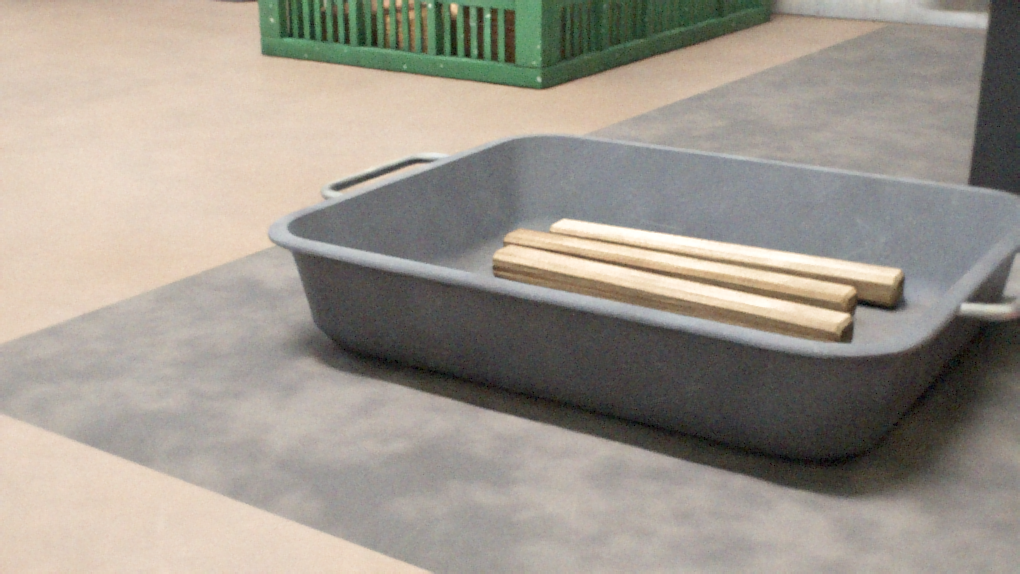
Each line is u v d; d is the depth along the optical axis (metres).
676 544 0.497
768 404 0.540
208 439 0.583
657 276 0.714
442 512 0.521
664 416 0.572
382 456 0.566
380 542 0.508
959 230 0.719
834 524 0.510
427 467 0.556
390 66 1.399
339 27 1.435
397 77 1.371
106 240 0.867
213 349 0.679
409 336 0.633
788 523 0.511
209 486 0.552
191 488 0.552
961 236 0.719
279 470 0.555
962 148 1.052
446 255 0.777
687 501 0.527
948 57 1.419
